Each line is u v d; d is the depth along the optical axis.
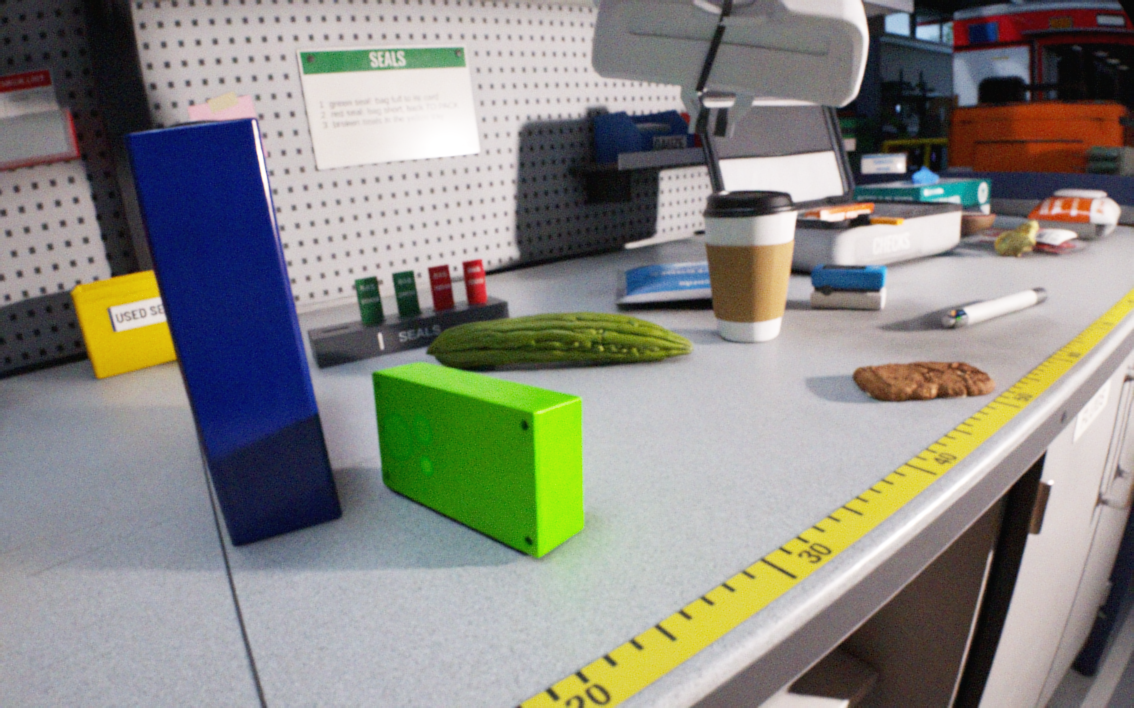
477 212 0.899
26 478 0.333
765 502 0.238
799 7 0.373
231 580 0.222
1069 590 0.658
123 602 0.213
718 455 0.280
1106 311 0.422
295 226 0.768
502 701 0.159
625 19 0.421
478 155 0.880
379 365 0.485
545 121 0.926
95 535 0.263
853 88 0.407
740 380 0.369
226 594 0.215
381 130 0.796
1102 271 0.549
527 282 0.791
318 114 0.750
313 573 0.223
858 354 0.391
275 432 0.240
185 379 0.222
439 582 0.211
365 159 0.794
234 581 0.222
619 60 0.448
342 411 0.390
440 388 0.236
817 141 0.811
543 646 0.177
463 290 0.783
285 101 0.728
